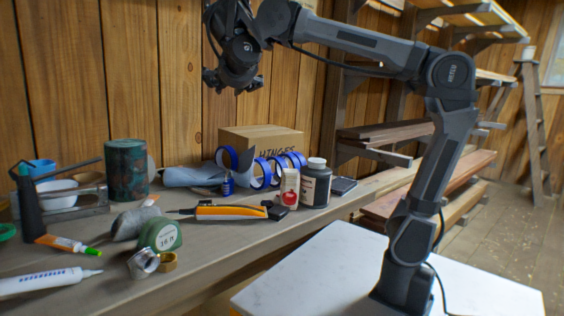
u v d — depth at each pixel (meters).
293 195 0.772
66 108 0.847
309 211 0.787
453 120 0.445
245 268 0.696
